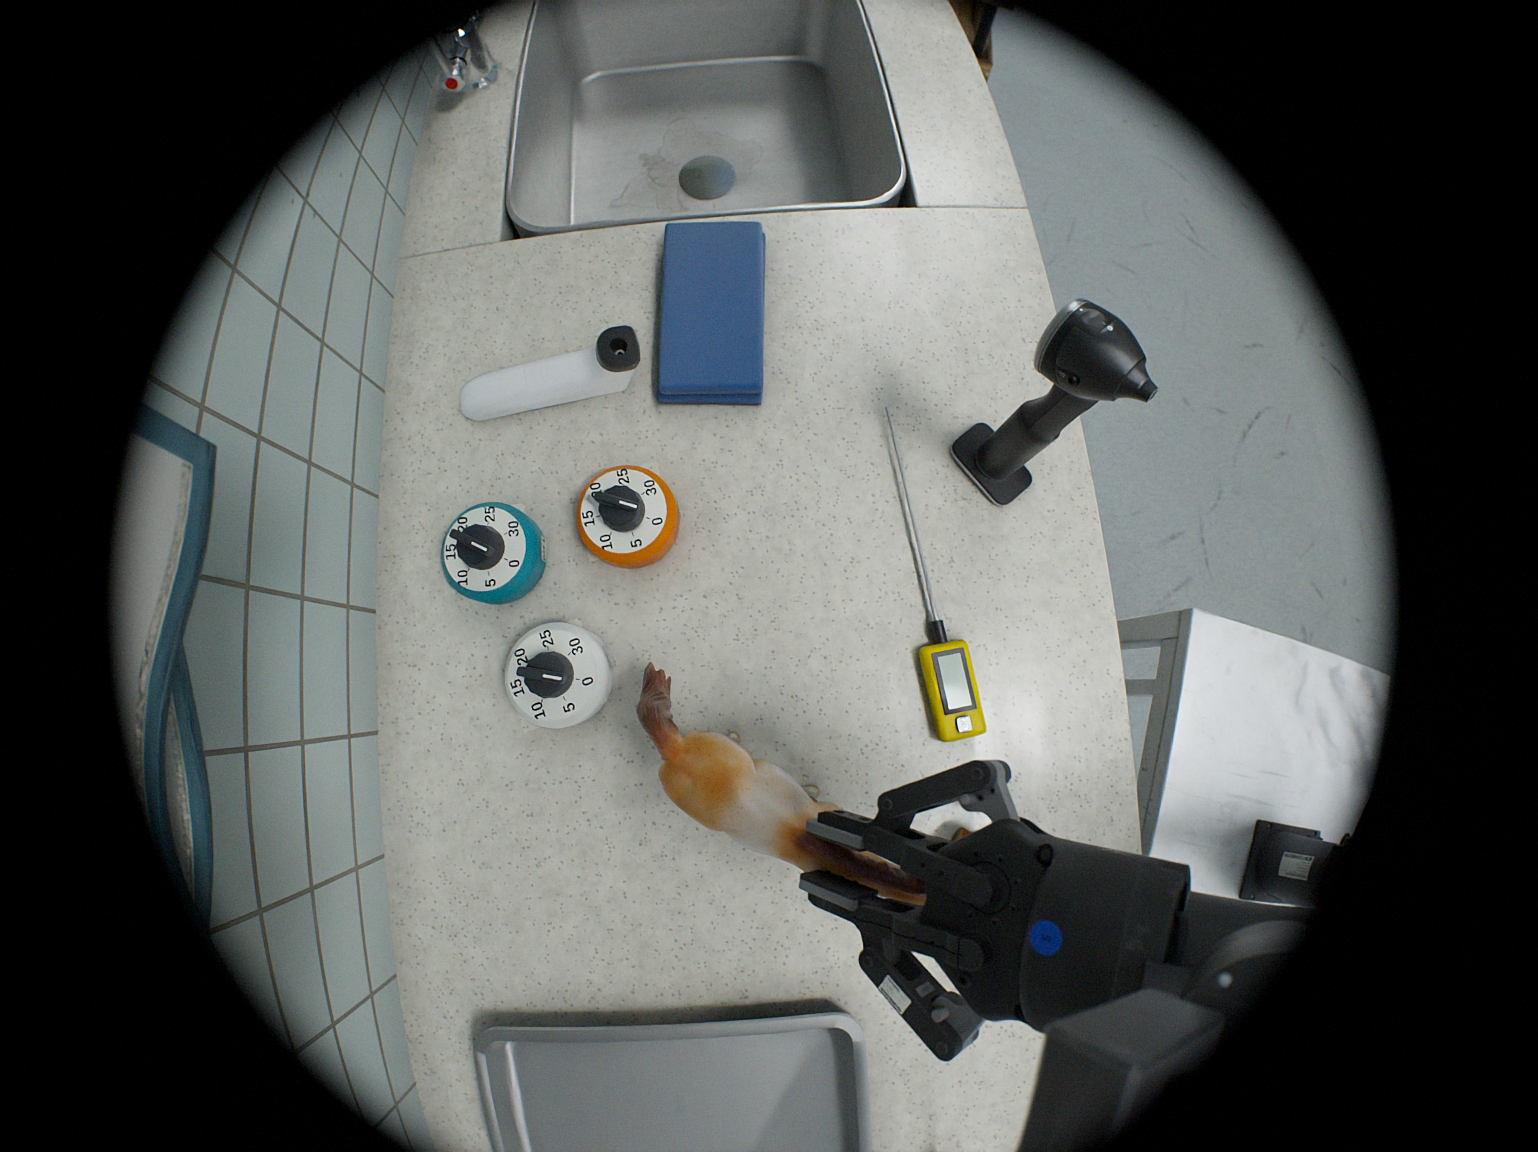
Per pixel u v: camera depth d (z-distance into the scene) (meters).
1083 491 0.463
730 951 0.415
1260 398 1.451
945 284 0.489
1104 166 1.557
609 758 0.435
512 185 0.507
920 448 0.468
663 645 0.446
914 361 0.479
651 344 0.481
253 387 0.322
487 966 0.413
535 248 0.495
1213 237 1.527
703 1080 0.399
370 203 0.443
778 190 0.720
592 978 0.412
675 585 0.453
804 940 0.416
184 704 0.179
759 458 0.467
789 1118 0.395
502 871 0.423
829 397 0.474
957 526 0.459
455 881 0.422
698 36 0.709
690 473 0.465
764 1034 0.405
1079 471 0.466
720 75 0.751
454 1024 0.406
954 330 0.483
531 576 0.432
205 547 0.162
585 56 0.715
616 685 0.442
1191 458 1.424
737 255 0.466
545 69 0.603
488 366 0.479
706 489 0.463
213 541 0.290
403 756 0.435
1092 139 1.573
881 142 0.553
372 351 0.457
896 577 0.454
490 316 0.486
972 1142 0.392
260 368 0.328
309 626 0.370
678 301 0.460
